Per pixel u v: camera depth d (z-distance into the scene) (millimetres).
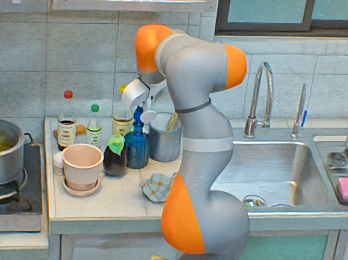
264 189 3865
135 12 3623
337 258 3641
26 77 3716
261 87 3875
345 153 3817
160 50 2905
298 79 3876
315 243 3594
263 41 3775
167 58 2866
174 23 3669
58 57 3686
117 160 3506
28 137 3866
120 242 3475
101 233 3434
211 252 2782
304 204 3812
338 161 3717
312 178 3769
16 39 3622
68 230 3377
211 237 2734
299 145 3840
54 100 3787
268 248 3579
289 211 3487
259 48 3786
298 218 3479
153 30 3050
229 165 3847
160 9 3249
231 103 3898
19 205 3433
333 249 3613
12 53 3652
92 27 3635
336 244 3610
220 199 2762
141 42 3049
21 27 3598
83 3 3201
